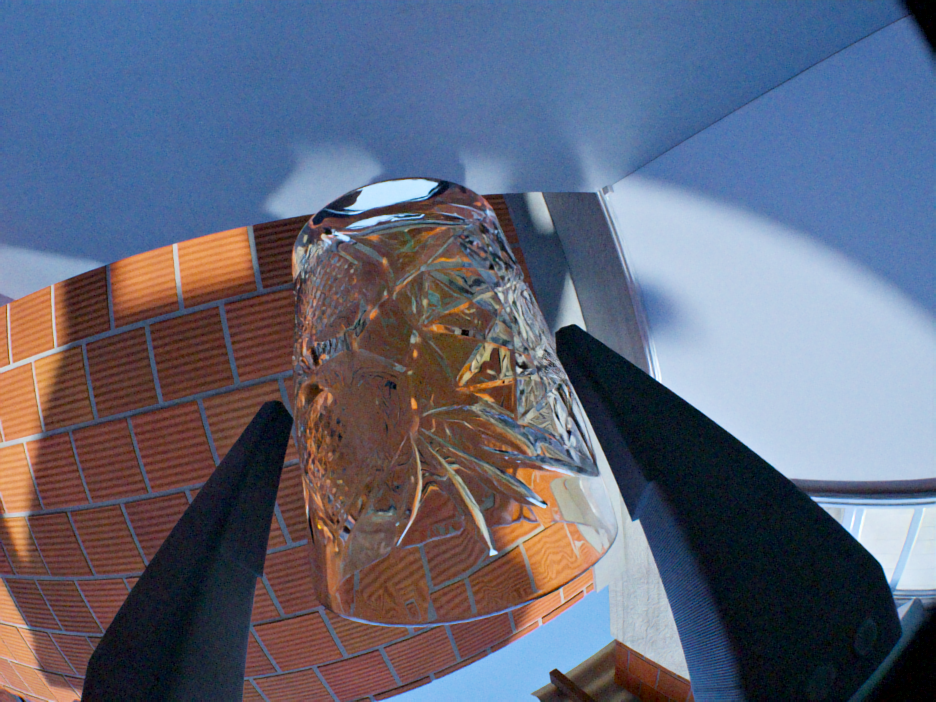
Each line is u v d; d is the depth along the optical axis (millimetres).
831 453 280
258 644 632
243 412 735
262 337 773
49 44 77
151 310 694
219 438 707
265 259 798
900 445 140
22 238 215
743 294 441
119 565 553
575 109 354
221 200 361
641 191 593
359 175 416
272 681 613
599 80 295
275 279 800
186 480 664
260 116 253
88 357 620
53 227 238
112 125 177
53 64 93
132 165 233
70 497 538
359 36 200
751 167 361
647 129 418
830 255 267
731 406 492
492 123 364
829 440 287
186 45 149
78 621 442
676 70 267
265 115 255
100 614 485
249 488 57
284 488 739
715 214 456
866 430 215
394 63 239
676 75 277
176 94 186
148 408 664
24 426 512
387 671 717
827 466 285
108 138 187
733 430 489
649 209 589
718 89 295
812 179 263
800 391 349
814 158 246
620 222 667
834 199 236
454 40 223
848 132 169
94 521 553
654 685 798
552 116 366
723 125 379
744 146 358
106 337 645
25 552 425
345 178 413
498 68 267
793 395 363
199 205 351
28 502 474
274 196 399
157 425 661
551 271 1045
